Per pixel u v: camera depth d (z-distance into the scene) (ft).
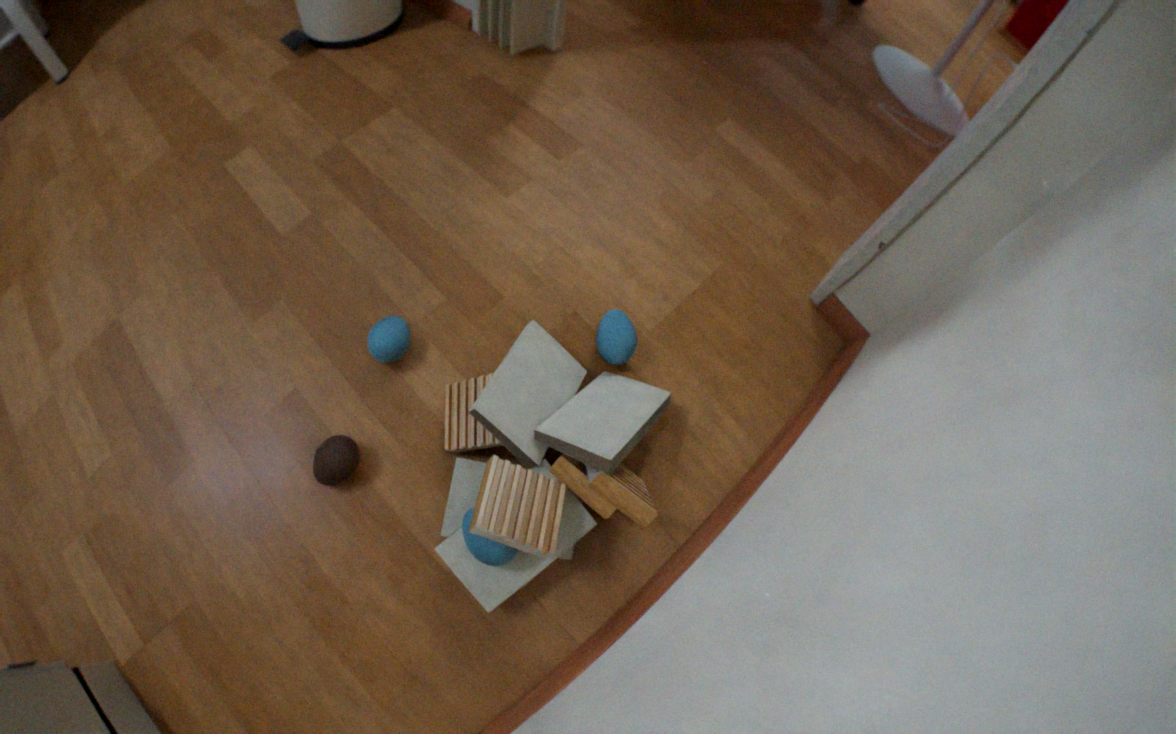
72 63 3.473
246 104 3.074
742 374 2.502
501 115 2.982
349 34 3.096
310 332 2.566
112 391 2.482
